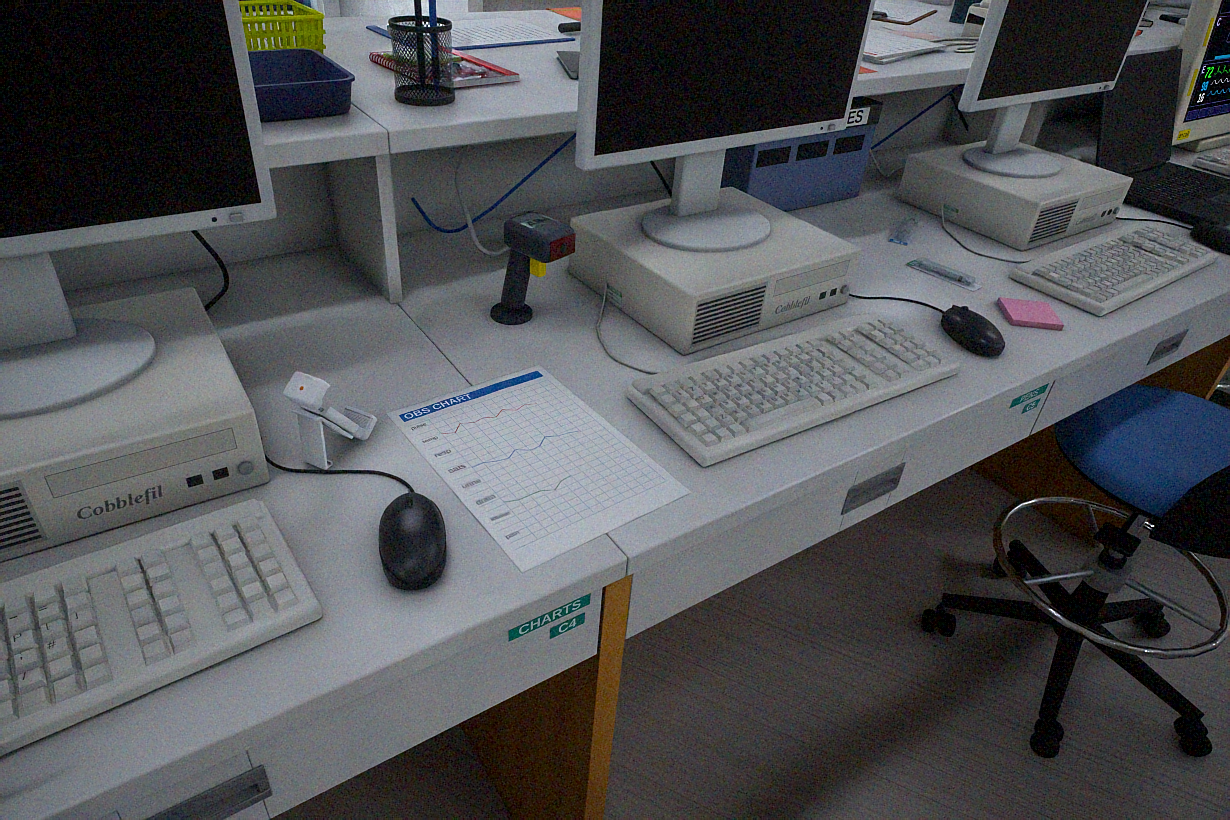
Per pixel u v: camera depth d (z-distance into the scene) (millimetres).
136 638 630
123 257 1126
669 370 999
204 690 617
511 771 1275
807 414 950
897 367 1042
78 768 561
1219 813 1449
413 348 1046
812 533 986
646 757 1464
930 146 1985
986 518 2074
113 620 643
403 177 1296
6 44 634
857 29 1145
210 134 746
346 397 946
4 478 670
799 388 996
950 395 1040
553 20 1662
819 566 1892
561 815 1118
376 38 1405
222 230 1182
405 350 1041
